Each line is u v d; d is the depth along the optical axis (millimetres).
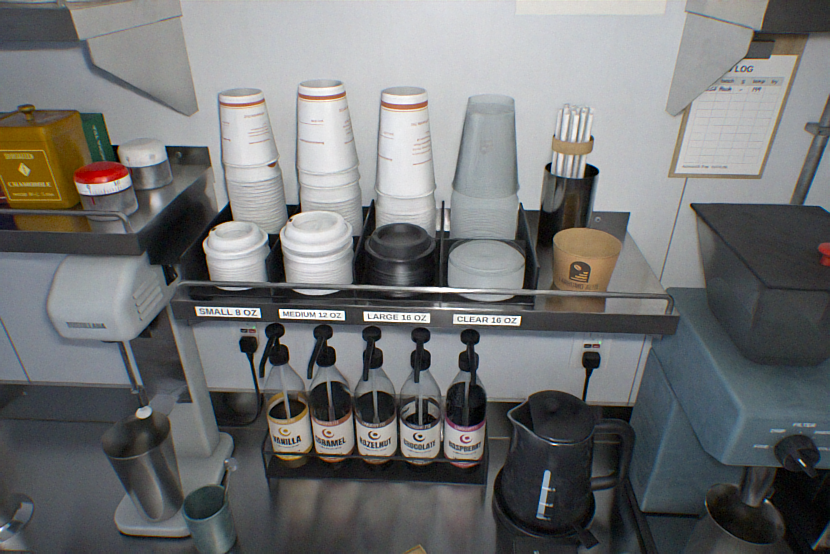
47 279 1014
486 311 701
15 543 939
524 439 891
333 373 1095
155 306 820
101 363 1112
